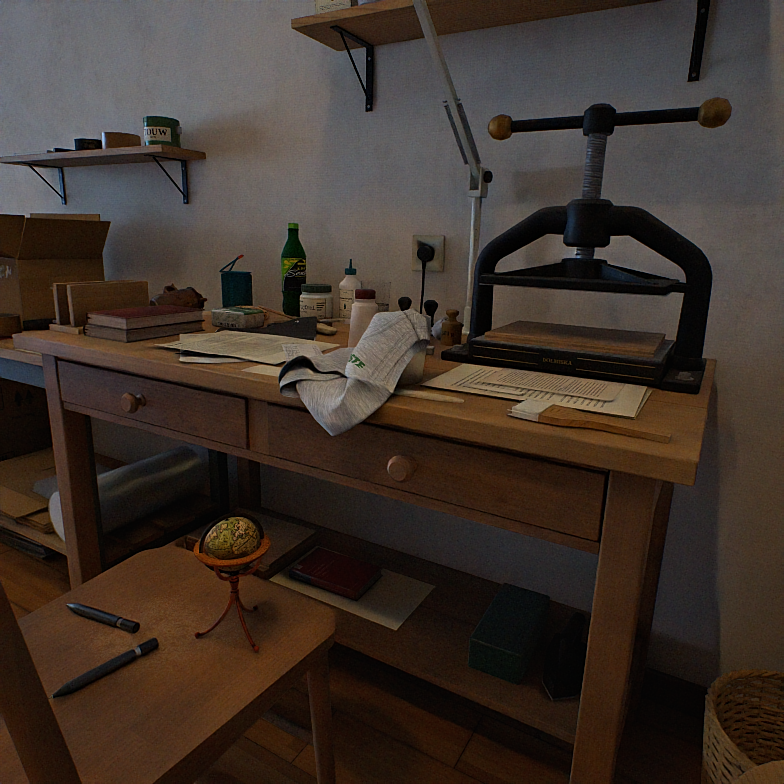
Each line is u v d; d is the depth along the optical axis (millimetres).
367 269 1443
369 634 1168
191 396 954
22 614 1521
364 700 1271
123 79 1728
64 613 819
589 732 714
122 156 1623
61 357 1124
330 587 1294
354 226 1437
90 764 589
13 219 1907
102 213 1899
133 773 580
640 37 1057
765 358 1063
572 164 1159
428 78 1268
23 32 1911
